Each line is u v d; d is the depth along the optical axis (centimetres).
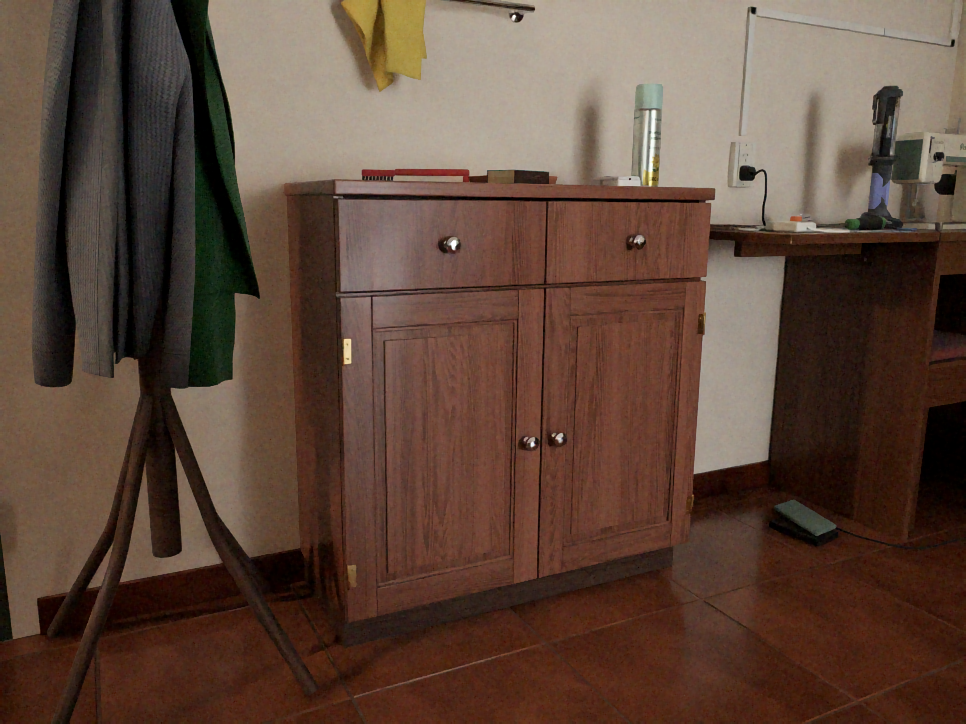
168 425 127.9
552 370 149.2
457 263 136.2
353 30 154.8
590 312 150.8
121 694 130.6
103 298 105.0
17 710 126.3
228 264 133.1
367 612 140.6
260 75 148.5
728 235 171.9
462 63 166.3
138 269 109.4
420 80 162.8
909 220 240.6
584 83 180.5
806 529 191.9
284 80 150.6
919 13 226.2
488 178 144.6
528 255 142.3
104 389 146.1
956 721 126.0
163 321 117.4
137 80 105.6
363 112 158.6
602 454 158.9
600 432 157.6
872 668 140.2
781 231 168.3
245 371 157.3
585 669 139.0
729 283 211.8
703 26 192.7
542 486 153.1
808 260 212.6
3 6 128.7
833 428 209.6
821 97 214.8
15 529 143.5
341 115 156.7
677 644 147.2
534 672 137.9
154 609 156.4
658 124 165.8
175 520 132.4
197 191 126.1
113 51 102.4
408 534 141.9
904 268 187.8
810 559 183.2
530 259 142.7
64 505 146.5
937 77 234.6
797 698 131.5
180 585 157.9
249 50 146.8
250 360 157.3
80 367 143.6
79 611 150.0
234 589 163.2
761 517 207.5
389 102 160.7
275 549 166.9
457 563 148.2
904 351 189.5
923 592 168.1
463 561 148.7
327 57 153.5
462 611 155.2
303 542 165.7
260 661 140.4
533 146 177.5
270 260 155.6
